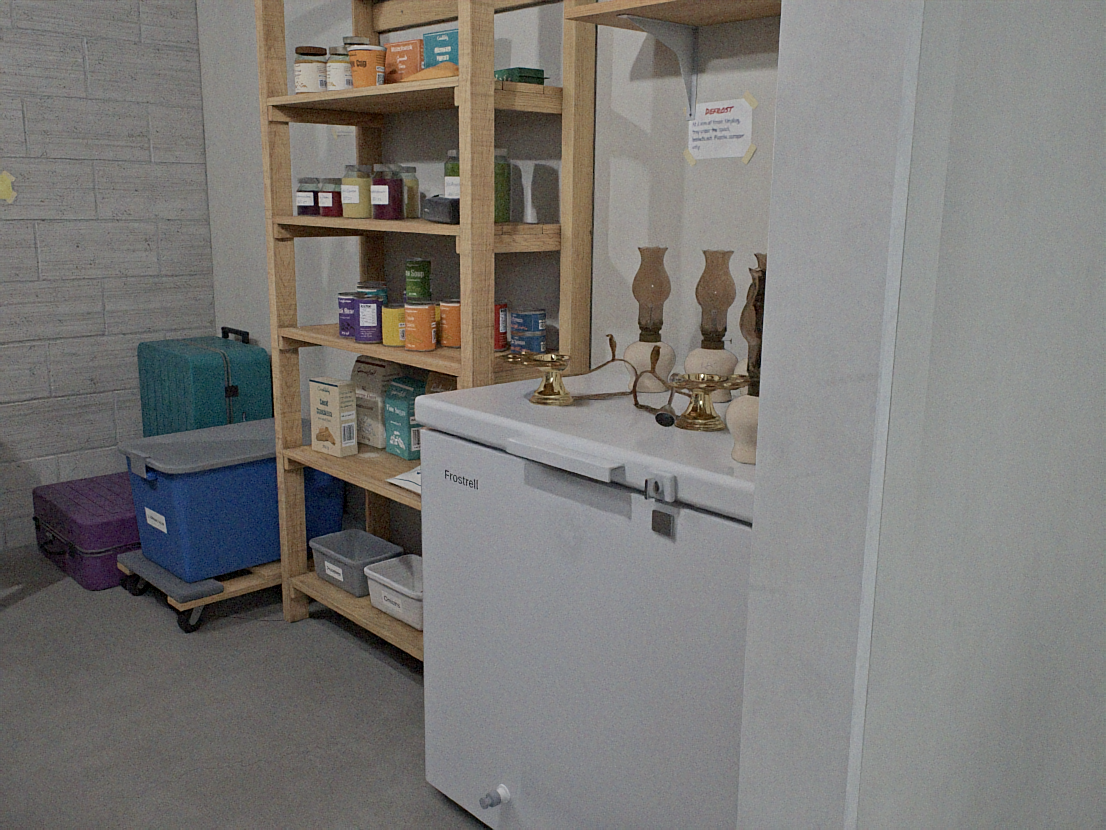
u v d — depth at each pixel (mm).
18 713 2463
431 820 2064
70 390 3595
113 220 3604
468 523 1891
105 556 3198
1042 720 1218
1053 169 993
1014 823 1209
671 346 2035
